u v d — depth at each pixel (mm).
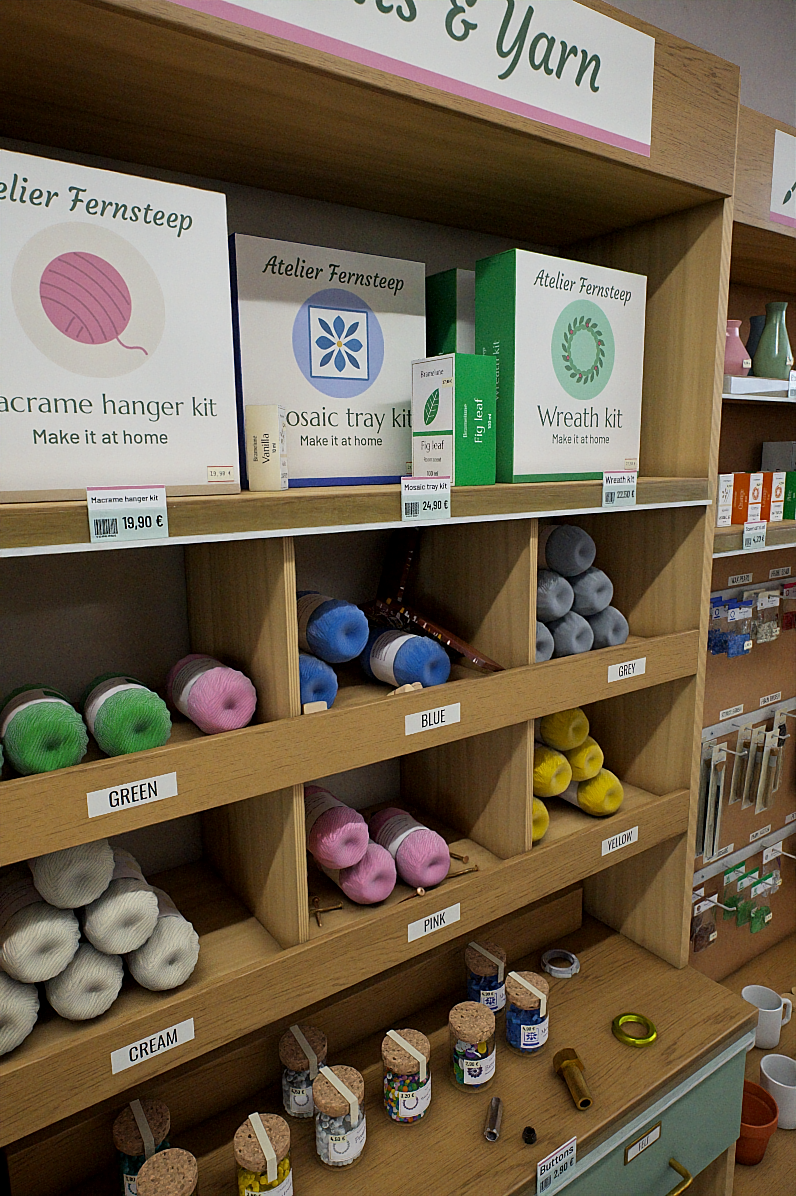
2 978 691
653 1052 1038
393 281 930
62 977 710
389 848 957
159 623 950
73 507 601
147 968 742
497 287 920
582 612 1049
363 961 834
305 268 865
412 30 697
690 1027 1082
